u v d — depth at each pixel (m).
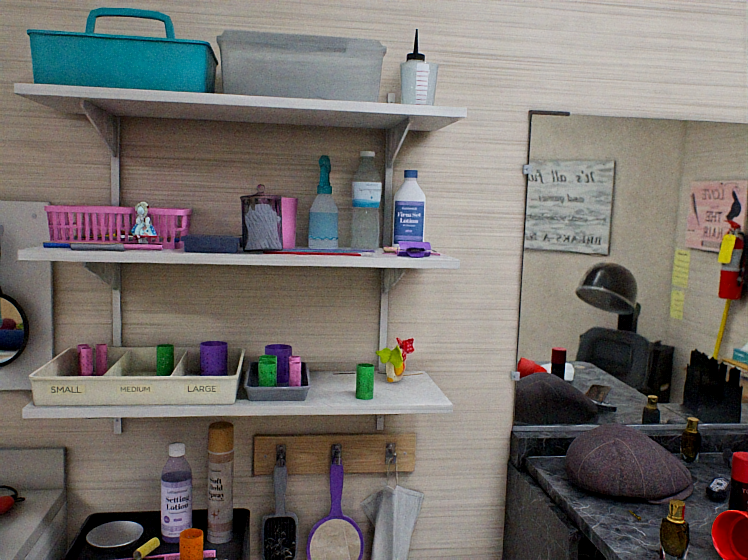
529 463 1.543
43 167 1.407
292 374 1.302
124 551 1.361
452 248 1.549
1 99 1.381
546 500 1.406
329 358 1.538
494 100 1.524
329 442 1.542
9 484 1.452
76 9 1.381
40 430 1.466
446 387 1.585
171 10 1.407
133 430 1.494
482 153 1.534
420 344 1.564
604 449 1.364
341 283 1.522
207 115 1.345
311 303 1.518
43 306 1.423
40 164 1.405
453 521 1.626
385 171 1.496
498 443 1.620
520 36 1.516
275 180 1.476
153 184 1.441
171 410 1.227
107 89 1.150
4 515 1.342
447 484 1.613
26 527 1.297
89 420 1.478
